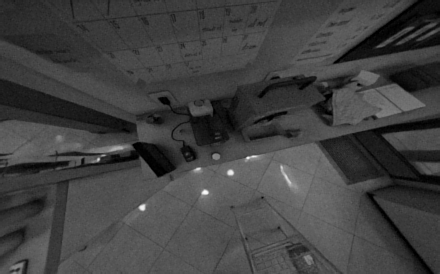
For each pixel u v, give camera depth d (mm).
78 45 181
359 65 458
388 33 298
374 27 277
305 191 1115
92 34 170
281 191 1118
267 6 184
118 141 1344
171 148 415
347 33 277
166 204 1091
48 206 350
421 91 497
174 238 991
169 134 436
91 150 1307
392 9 238
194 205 1084
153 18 167
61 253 331
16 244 309
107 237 1001
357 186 1125
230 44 237
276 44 264
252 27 212
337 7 209
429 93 492
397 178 1108
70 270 923
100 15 152
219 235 995
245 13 187
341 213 1043
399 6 235
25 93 624
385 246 951
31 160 1273
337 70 460
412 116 450
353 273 892
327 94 418
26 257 305
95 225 431
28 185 297
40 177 321
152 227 1024
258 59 300
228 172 1193
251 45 251
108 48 194
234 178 1170
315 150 1269
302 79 199
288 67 364
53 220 339
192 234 1000
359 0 206
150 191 801
